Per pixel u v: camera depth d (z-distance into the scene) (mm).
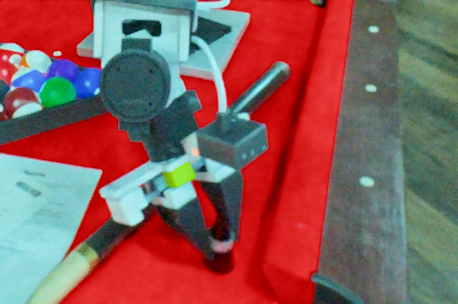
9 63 792
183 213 475
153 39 471
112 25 478
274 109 741
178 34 468
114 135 700
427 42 2587
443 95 2160
